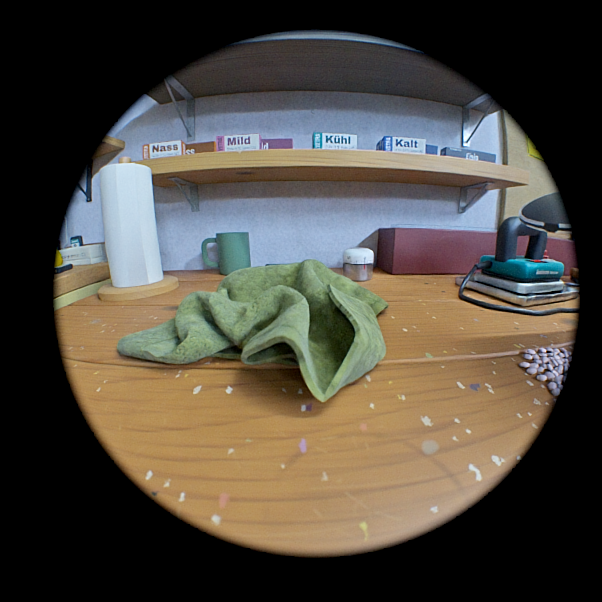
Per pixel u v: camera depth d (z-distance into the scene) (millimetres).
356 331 143
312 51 357
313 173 485
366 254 440
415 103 521
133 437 103
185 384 149
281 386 150
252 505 78
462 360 176
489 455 93
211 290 393
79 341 197
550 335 206
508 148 535
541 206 146
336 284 264
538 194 571
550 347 185
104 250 528
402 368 169
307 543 64
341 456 100
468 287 390
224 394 141
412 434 111
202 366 173
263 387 149
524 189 567
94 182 532
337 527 70
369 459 98
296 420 122
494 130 539
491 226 614
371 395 141
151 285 364
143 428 110
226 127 522
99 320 253
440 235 493
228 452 101
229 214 580
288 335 121
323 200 581
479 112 526
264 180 547
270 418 123
